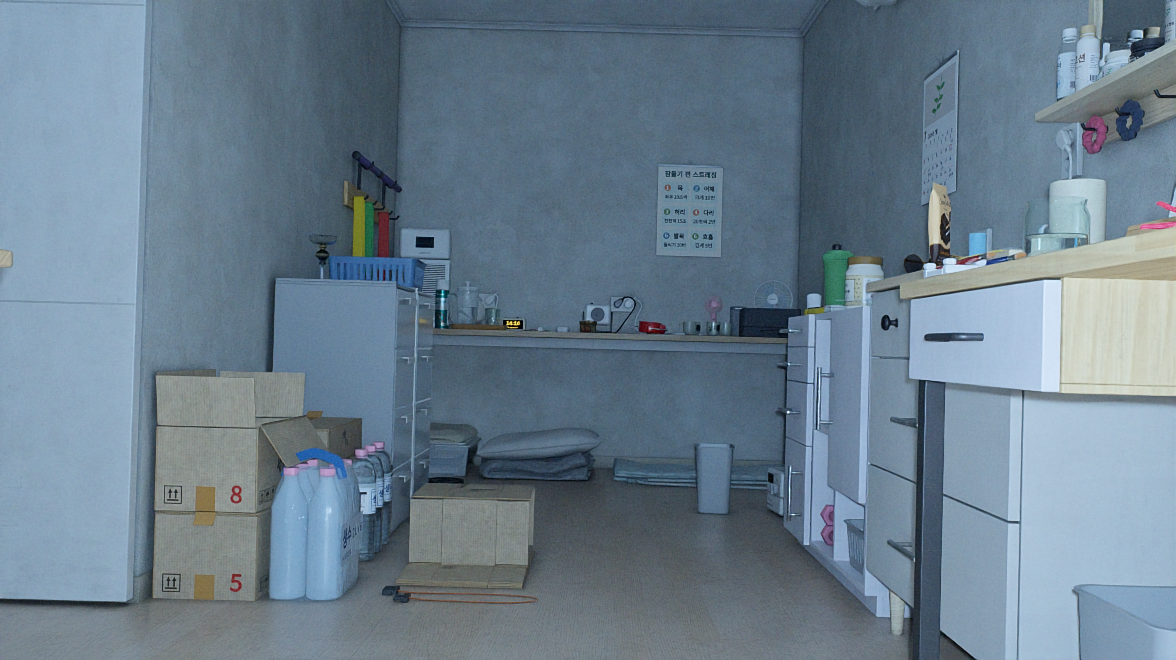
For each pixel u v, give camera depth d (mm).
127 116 2305
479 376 5195
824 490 2977
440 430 4721
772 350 4873
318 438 2699
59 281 2300
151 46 2358
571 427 5192
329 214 3931
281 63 3291
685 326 4841
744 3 4828
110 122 2305
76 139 2305
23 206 2303
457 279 5202
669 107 5214
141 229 2319
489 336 4875
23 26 2308
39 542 2292
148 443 2379
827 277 2956
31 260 2301
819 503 2977
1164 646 1143
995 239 2639
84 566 2291
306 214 3620
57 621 2163
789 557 3046
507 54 5218
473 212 5207
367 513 2835
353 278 3653
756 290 5065
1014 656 1522
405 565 2796
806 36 5151
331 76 3906
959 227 2903
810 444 2989
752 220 5206
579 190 5208
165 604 2323
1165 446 1525
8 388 2297
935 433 1426
